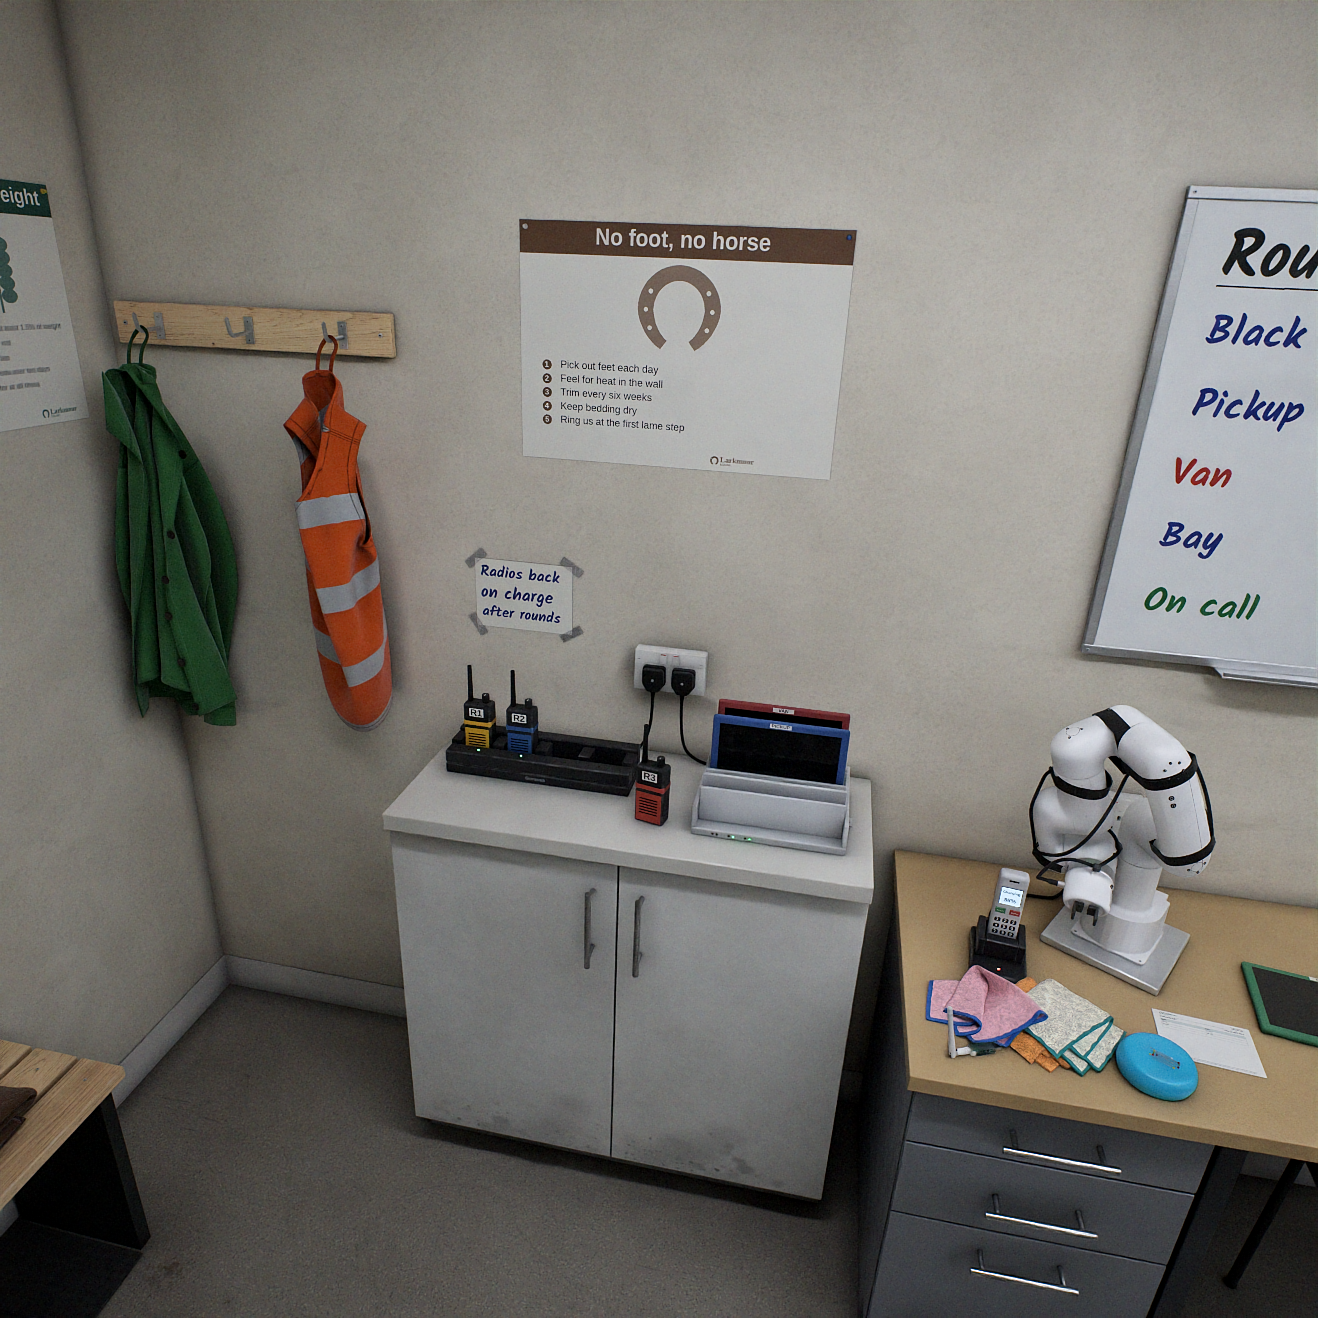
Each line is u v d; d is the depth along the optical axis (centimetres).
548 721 197.5
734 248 155.1
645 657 183.7
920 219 148.1
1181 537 157.2
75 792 187.9
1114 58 135.1
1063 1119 136.0
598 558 181.2
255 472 189.0
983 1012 146.5
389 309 170.8
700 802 166.0
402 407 177.5
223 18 157.4
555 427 172.8
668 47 146.0
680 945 167.7
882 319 154.8
